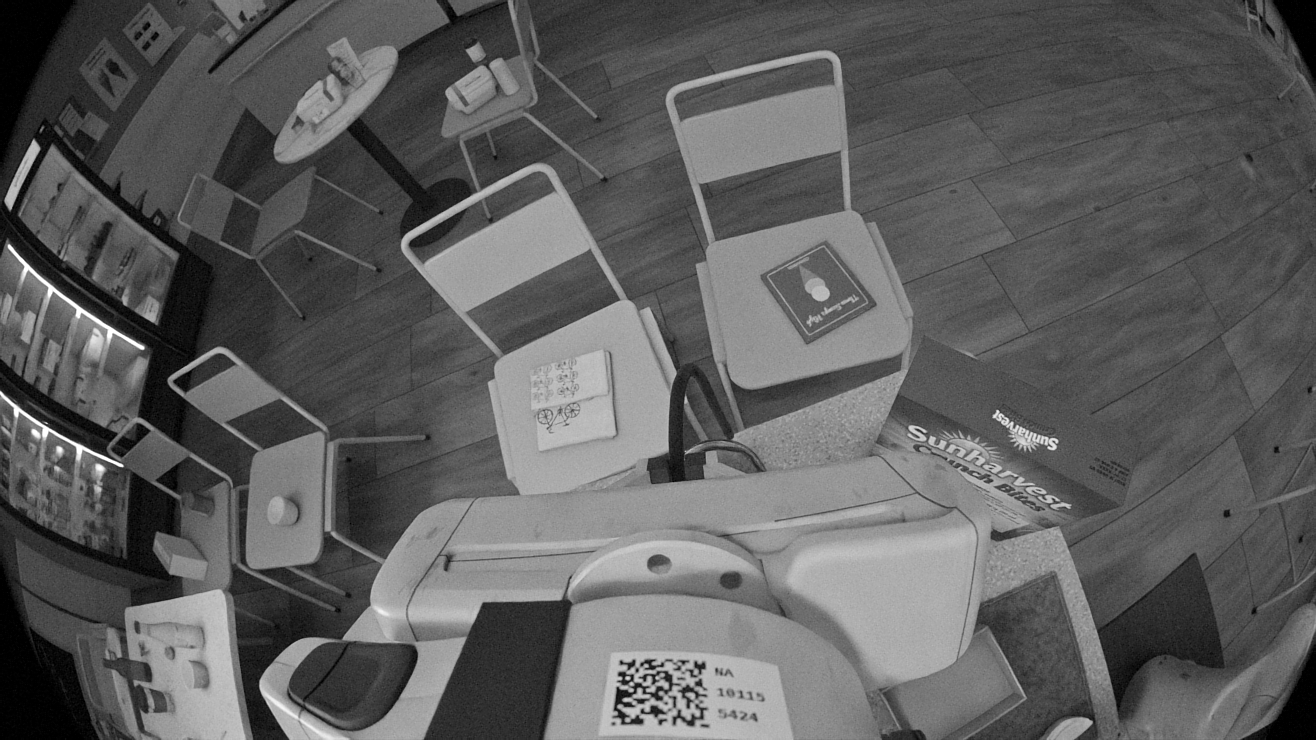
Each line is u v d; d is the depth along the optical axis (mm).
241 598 1666
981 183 1588
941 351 372
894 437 453
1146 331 1235
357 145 2778
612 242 1863
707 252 1170
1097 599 1014
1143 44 1672
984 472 396
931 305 1466
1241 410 1027
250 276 2570
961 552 115
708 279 1160
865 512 150
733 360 1048
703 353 1593
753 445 685
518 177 898
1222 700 261
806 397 1456
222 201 1748
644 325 1152
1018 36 1847
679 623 78
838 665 82
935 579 116
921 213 1600
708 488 178
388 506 1657
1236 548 886
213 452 2061
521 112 1629
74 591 1317
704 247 1752
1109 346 1259
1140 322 1252
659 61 2280
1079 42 1758
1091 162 1507
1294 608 639
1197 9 1699
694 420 1088
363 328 2049
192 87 3189
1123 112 1553
